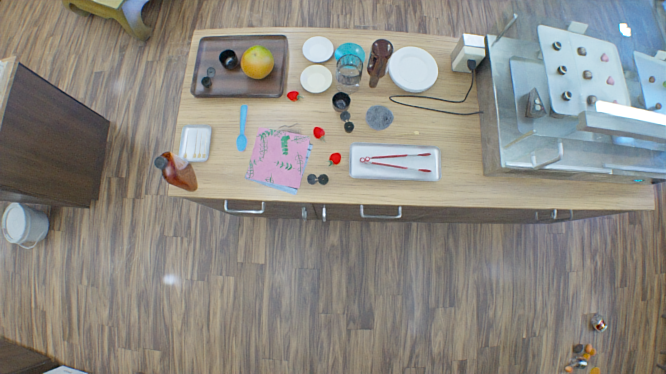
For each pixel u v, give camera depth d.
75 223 1.896
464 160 1.064
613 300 1.851
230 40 1.097
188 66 1.109
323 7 2.159
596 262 1.896
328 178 1.024
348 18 2.146
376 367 1.790
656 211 1.958
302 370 1.783
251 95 1.056
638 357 1.774
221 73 1.078
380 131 1.076
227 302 1.841
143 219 1.910
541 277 1.880
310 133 1.072
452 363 1.795
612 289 1.864
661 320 1.817
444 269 1.887
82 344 1.765
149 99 2.037
